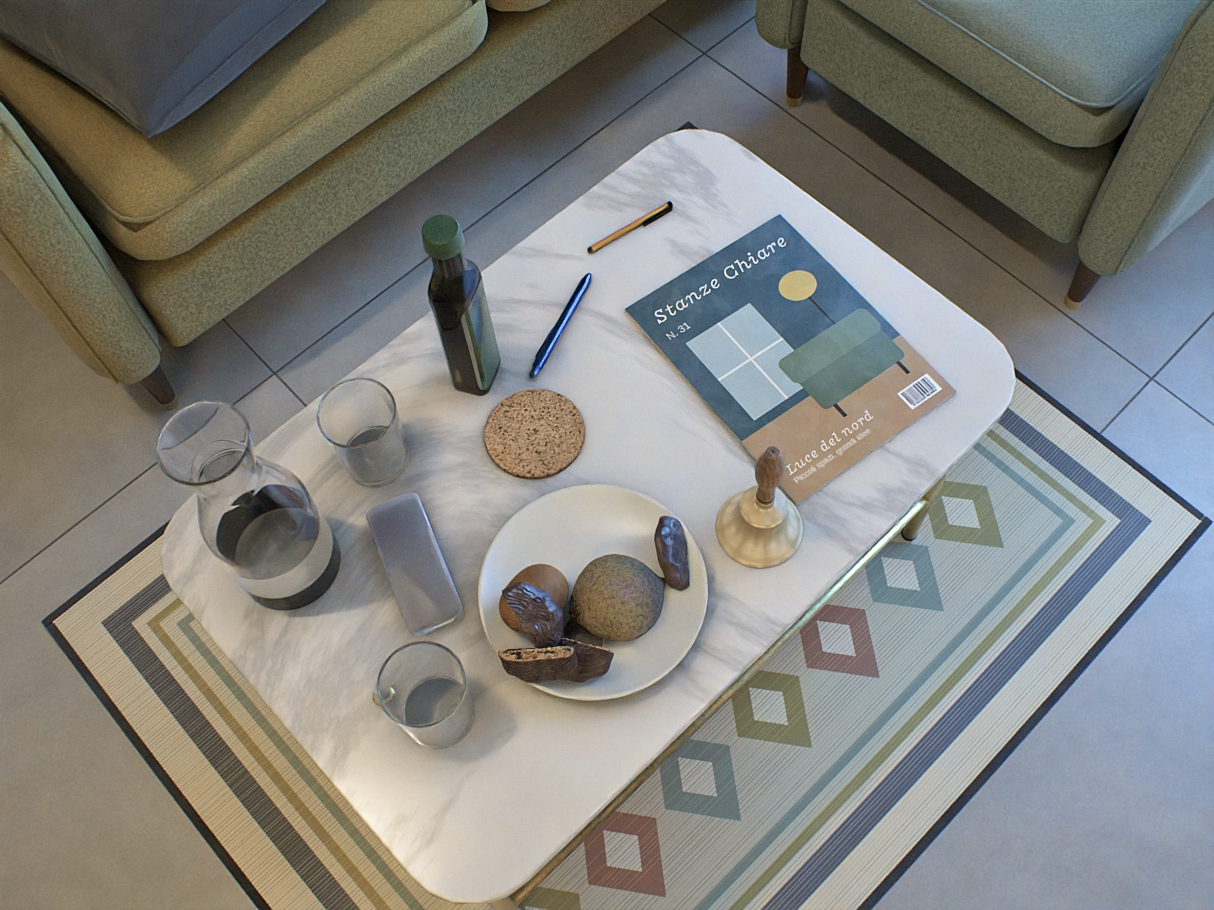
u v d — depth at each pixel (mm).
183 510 1143
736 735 1447
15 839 1417
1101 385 1659
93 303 1357
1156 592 1517
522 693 1051
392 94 1465
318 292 1773
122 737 1472
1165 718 1442
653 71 1956
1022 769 1420
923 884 1364
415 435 1173
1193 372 1664
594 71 1960
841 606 1518
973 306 1726
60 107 1401
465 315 1063
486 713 1044
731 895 1362
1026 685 1463
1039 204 1564
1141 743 1429
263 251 1540
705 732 1450
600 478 1145
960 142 1602
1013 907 1349
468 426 1176
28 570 1580
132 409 1690
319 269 1792
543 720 1039
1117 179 1411
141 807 1432
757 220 1280
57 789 1444
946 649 1487
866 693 1465
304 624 1086
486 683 1056
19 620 1548
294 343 1733
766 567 1096
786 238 1262
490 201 1841
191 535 1131
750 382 1183
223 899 1380
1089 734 1437
